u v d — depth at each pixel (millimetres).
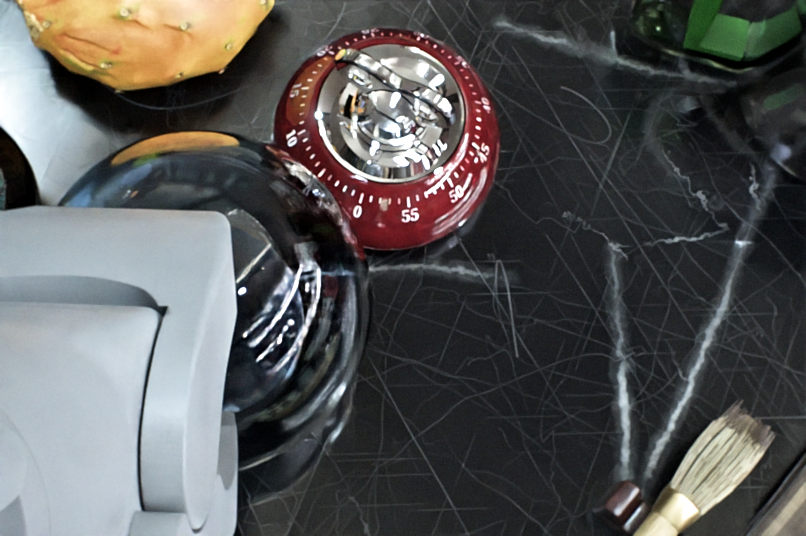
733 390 660
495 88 686
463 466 644
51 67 675
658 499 625
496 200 674
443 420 648
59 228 465
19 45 677
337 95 637
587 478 646
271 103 678
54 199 661
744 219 679
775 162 687
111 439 373
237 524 632
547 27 695
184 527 405
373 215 633
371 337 655
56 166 664
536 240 670
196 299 429
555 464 647
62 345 383
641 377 659
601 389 656
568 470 647
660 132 686
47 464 329
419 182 628
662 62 695
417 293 661
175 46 633
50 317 400
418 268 664
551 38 694
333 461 641
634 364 660
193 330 418
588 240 672
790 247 677
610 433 652
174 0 626
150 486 405
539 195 675
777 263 675
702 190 681
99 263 444
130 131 670
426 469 643
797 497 635
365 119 630
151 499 407
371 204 630
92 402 371
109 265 444
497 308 662
